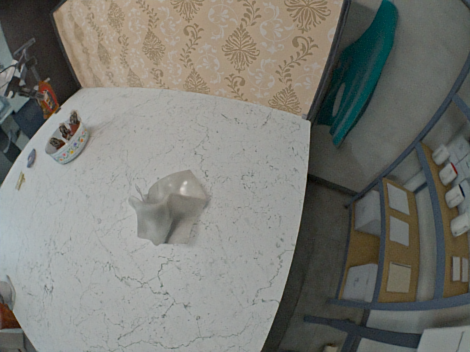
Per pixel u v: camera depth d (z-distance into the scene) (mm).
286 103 619
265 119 618
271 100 634
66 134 531
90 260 328
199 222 408
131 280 317
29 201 394
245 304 304
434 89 378
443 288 164
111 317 254
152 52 584
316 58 429
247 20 400
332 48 366
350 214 1139
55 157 447
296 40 406
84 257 329
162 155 519
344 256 979
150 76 703
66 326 196
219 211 424
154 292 308
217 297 312
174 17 433
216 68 589
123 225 392
